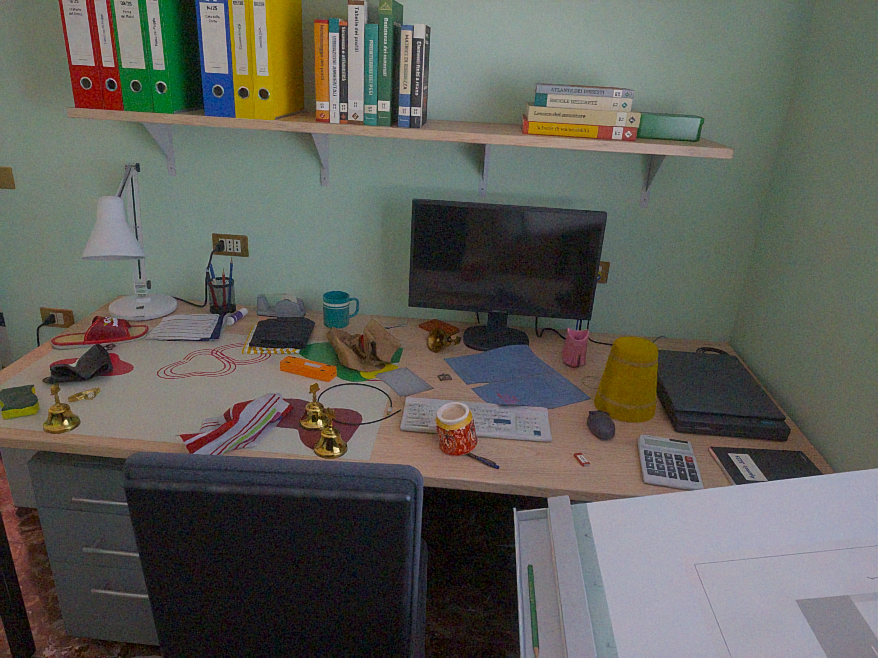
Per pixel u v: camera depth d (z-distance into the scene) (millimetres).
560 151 1908
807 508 954
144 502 898
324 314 1990
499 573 2089
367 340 1750
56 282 2206
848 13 1542
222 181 2025
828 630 767
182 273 2156
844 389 1437
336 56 1600
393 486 912
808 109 1698
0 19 1894
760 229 1931
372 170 1974
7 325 2286
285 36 1685
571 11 1766
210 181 2028
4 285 2227
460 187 1972
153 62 1619
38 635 1785
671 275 2023
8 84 1964
